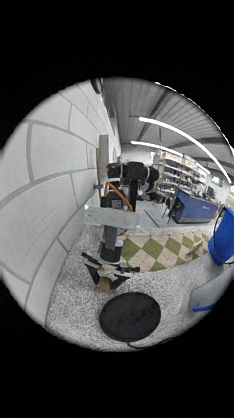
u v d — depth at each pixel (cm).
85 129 25.8
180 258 22.2
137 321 6.4
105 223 11.2
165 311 7.2
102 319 7.2
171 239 31.8
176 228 38.1
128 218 10.4
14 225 5.4
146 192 63.3
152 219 188.5
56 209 21.7
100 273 21.3
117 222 10.8
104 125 52.3
